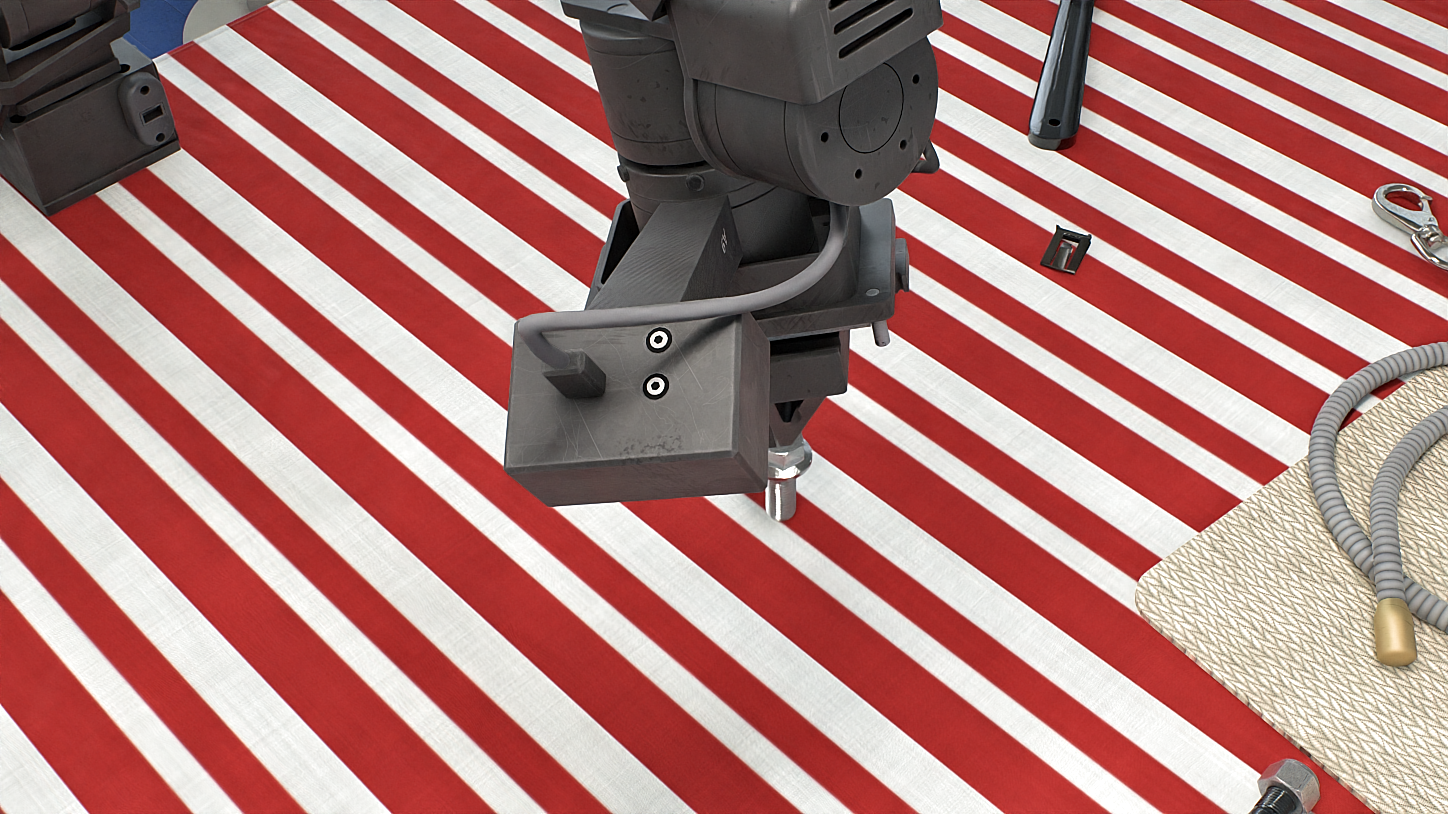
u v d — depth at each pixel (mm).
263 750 799
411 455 925
